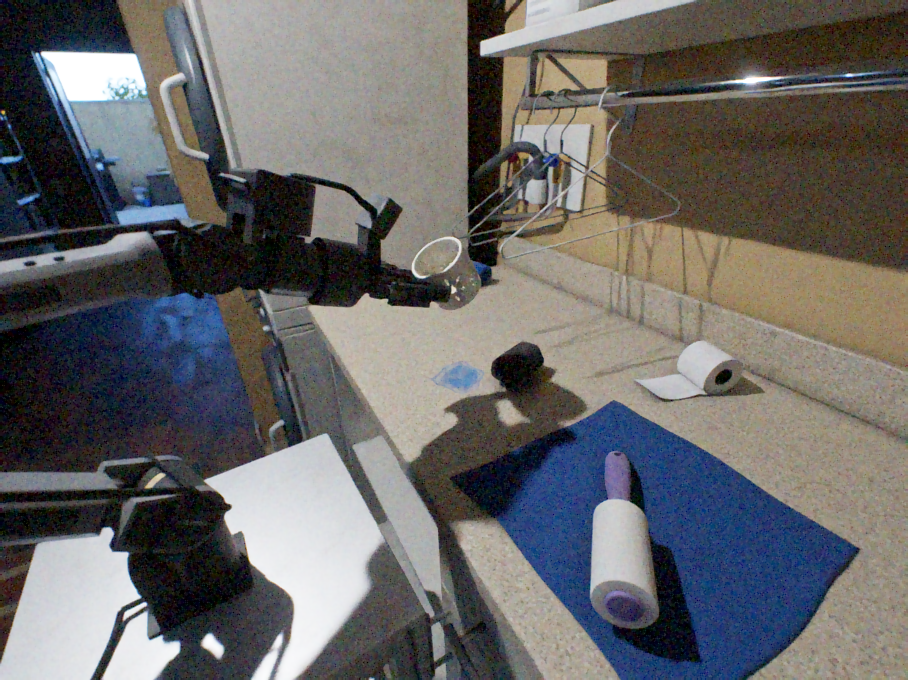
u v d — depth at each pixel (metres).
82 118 7.411
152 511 0.344
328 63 0.850
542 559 0.414
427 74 0.952
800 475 0.499
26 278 0.259
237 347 1.655
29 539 0.296
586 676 0.328
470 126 1.250
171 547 0.366
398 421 0.615
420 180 1.051
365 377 0.724
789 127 0.583
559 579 0.396
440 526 0.480
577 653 0.342
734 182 0.662
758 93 0.424
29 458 1.875
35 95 4.512
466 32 0.954
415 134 0.996
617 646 0.345
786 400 0.628
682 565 0.405
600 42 0.592
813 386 0.623
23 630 0.416
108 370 2.544
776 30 0.551
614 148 0.837
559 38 0.549
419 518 1.010
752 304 0.685
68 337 2.976
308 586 0.446
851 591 0.379
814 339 0.611
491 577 0.401
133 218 6.964
